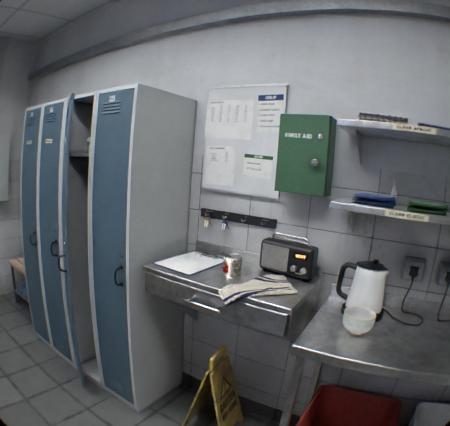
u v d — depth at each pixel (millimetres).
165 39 1792
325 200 1410
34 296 2052
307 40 1366
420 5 1007
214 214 1698
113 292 1522
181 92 1760
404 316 1175
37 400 1455
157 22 1816
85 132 1765
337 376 1427
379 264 1184
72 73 2315
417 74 1129
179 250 1761
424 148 1160
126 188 1402
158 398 1745
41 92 2608
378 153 1269
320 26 1323
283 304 1123
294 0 1317
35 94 2678
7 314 2400
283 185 1367
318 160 1279
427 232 1183
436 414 1039
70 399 1571
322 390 1348
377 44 1200
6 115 2582
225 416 1442
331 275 1421
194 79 1708
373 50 1215
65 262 1596
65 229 1497
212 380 1390
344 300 1363
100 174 1491
